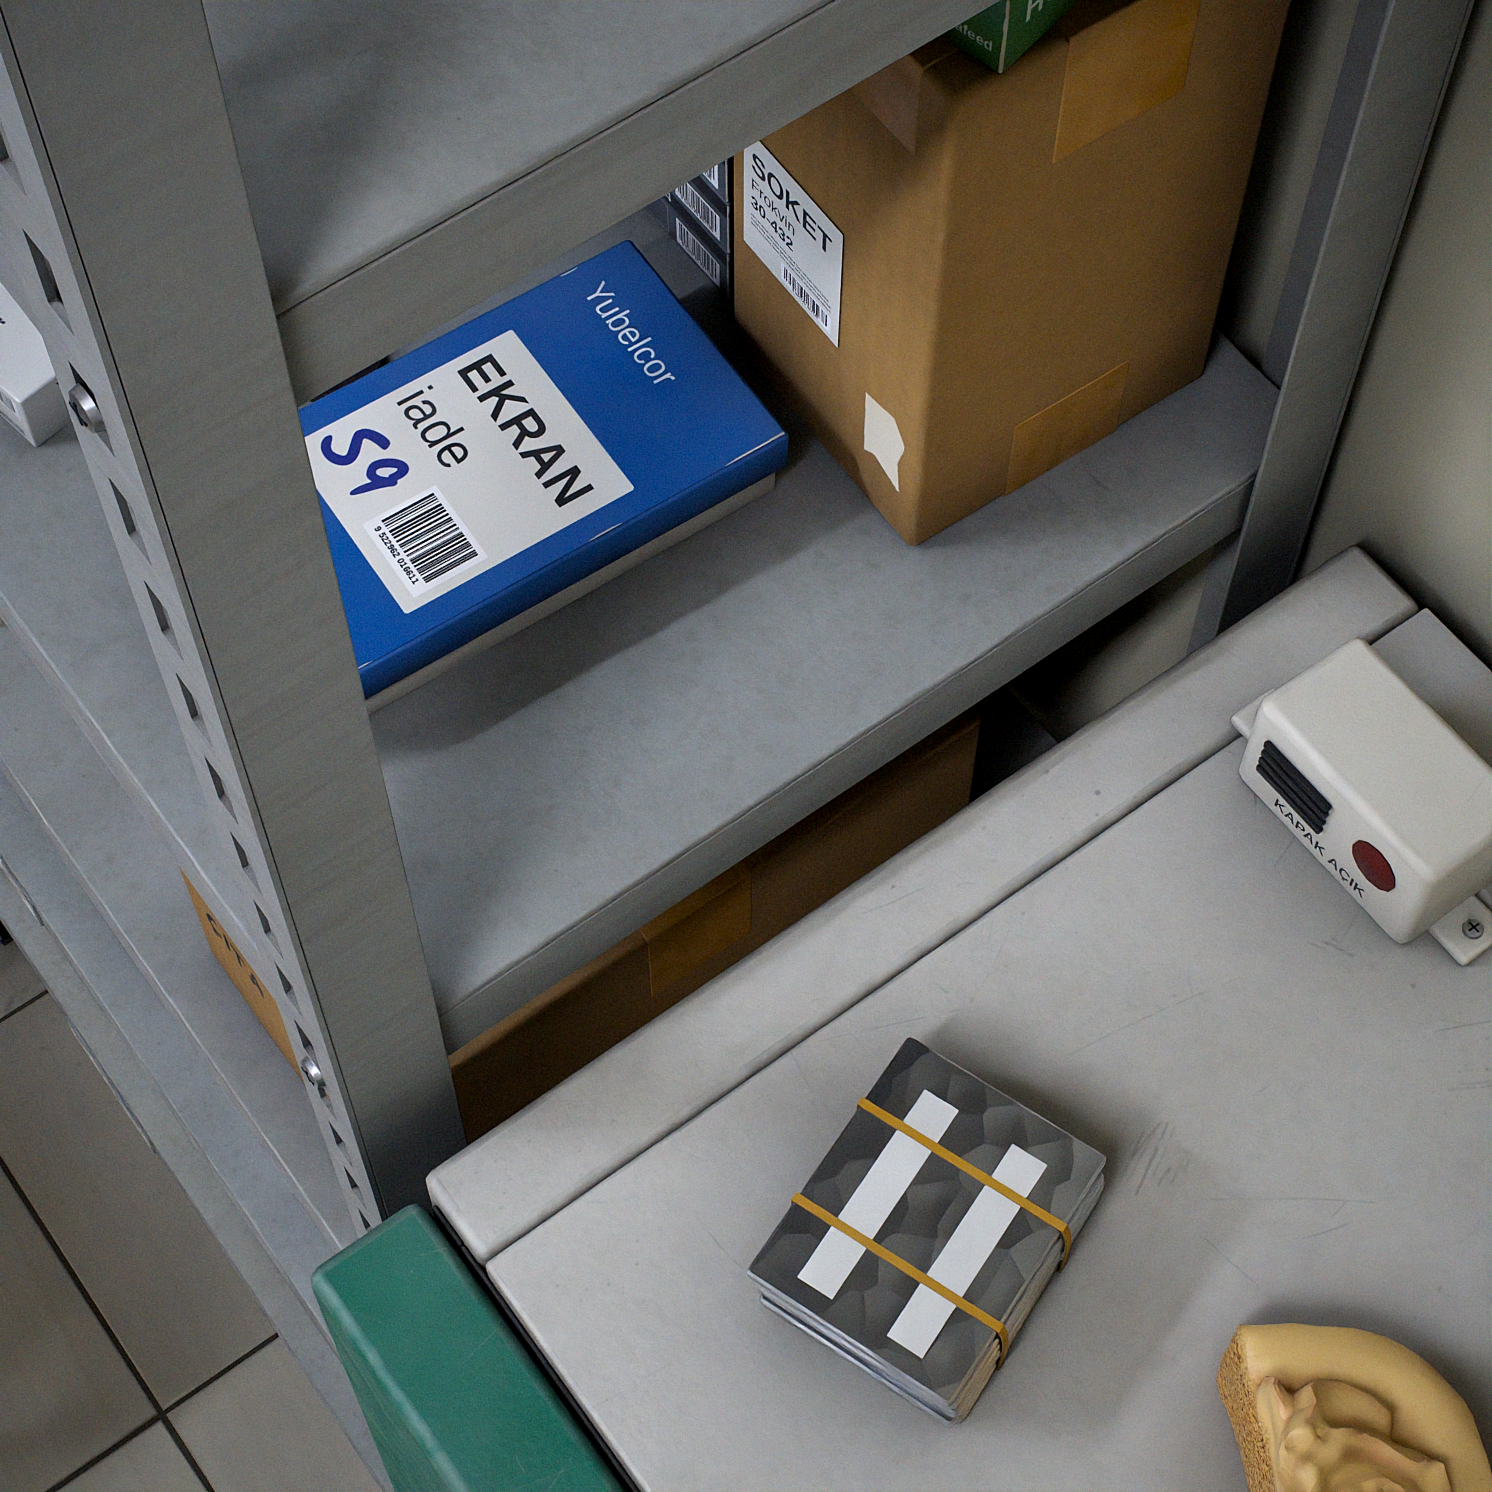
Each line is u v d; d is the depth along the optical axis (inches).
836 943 35.63
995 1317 31.95
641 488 35.60
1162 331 36.12
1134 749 36.96
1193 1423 32.64
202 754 27.53
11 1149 82.96
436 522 35.37
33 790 50.23
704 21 23.22
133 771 35.12
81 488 37.19
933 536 36.73
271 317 21.64
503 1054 40.42
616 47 23.09
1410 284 35.22
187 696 26.52
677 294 38.69
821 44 23.84
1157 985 35.32
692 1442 32.57
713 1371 32.97
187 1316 80.46
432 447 35.93
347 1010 31.50
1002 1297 32.06
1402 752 34.67
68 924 64.66
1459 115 32.65
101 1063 78.73
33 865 65.40
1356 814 34.47
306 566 24.45
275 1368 79.72
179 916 49.00
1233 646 37.72
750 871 41.20
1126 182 32.65
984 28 29.04
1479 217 33.35
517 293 38.72
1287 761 35.17
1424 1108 34.50
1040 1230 32.43
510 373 36.49
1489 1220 33.81
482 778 35.03
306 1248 60.86
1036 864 36.17
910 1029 35.05
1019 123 30.29
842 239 33.34
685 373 36.47
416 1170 36.27
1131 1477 32.35
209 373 21.67
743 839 35.46
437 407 36.23
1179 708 37.26
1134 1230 33.77
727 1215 33.90
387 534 35.29
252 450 22.73
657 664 35.81
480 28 23.20
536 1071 41.68
